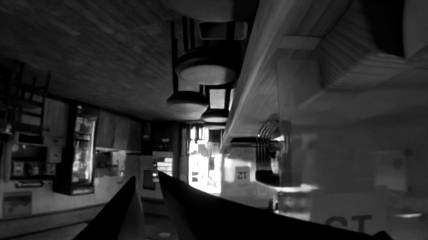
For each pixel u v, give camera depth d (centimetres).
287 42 14.4
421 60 6.2
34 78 265.9
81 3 133.0
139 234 7.1
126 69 252.8
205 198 6.3
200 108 167.8
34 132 229.1
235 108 37.4
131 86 315.4
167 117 554.4
